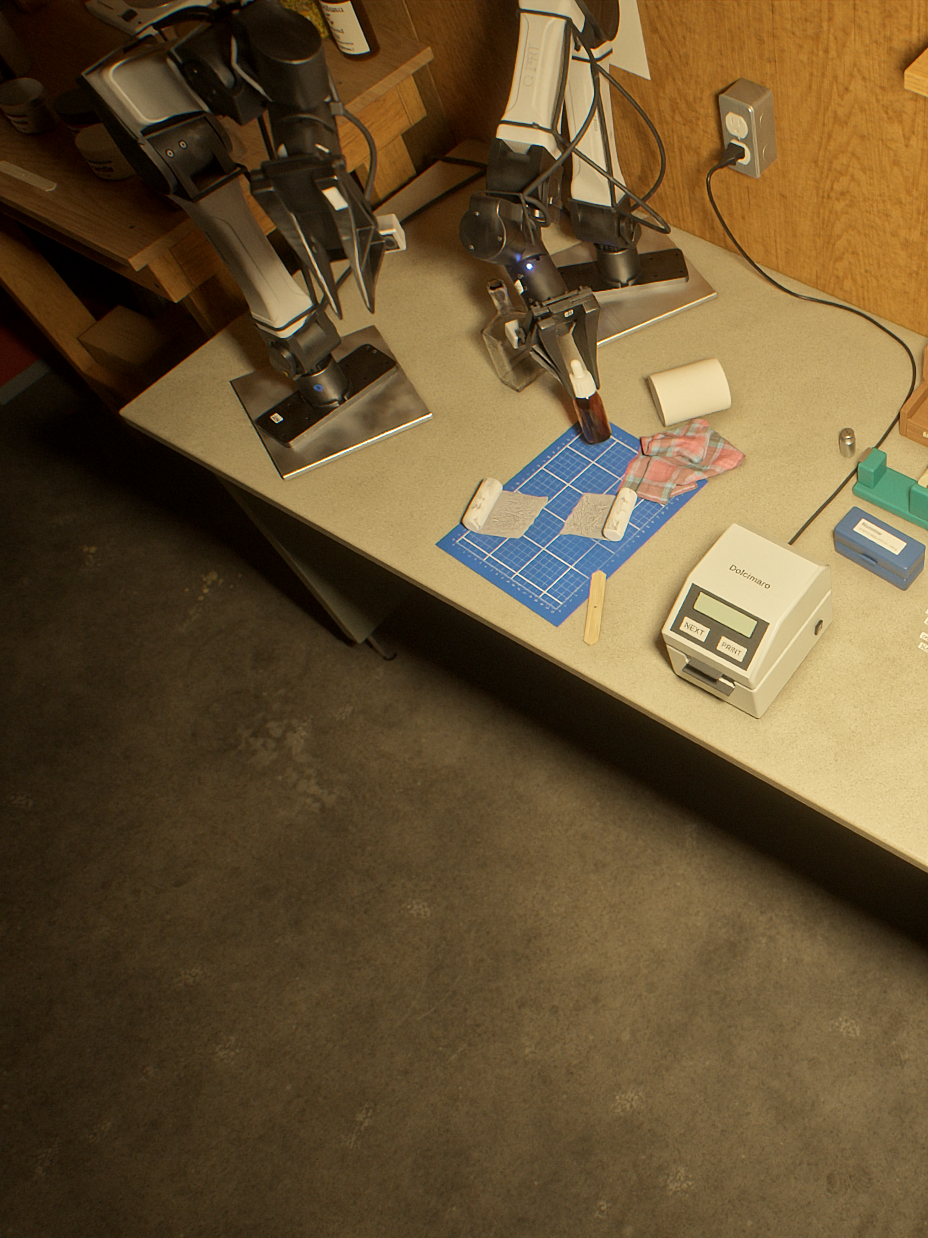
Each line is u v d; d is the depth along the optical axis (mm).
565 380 1339
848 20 1254
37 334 2554
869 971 1902
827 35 1284
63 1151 1720
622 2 1402
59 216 1449
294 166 918
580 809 2029
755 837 2015
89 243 1437
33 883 1926
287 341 1328
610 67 1503
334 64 1629
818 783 1242
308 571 1853
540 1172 1729
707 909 1945
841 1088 1806
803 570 1213
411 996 1854
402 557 1372
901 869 1994
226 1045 1805
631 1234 1691
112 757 2048
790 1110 1787
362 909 1924
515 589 1352
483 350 1549
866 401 1527
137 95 1058
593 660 1310
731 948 1913
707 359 1464
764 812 2039
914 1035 1852
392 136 1709
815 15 1271
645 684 1296
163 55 976
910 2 1197
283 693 2125
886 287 1560
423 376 1521
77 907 1908
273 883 1941
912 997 1882
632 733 2109
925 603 1366
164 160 1121
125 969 1859
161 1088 1770
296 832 1989
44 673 2128
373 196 1793
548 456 1456
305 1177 1714
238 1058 1796
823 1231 1702
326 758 2062
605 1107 1779
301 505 1406
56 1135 1731
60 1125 1738
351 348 1530
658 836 2009
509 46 1573
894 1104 1797
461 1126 1758
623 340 1568
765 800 2051
